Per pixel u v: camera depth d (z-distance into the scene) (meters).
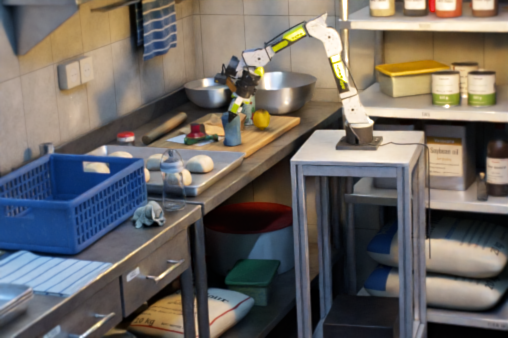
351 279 4.528
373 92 4.547
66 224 3.150
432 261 4.419
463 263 4.374
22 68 3.844
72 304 2.898
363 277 5.027
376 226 4.940
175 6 4.837
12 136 3.814
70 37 4.104
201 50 5.021
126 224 3.410
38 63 3.928
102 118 4.342
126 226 3.392
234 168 3.910
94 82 4.273
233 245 4.617
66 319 2.899
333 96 4.852
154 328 4.050
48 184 3.638
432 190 4.429
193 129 4.154
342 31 4.267
